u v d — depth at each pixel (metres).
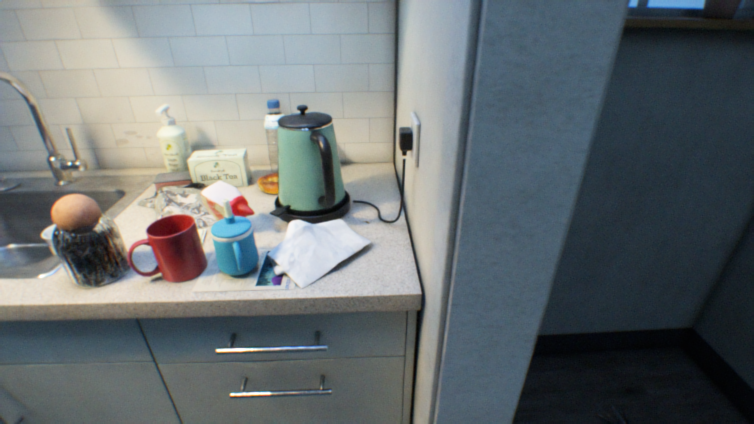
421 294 0.657
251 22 0.980
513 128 0.365
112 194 1.024
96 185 1.042
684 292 1.529
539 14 0.317
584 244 1.386
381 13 0.984
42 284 0.677
